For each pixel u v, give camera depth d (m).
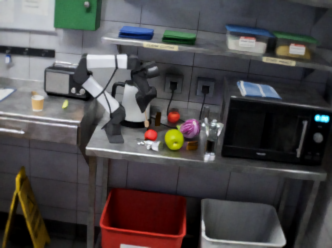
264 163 2.039
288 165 2.043
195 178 2.618
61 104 2.255
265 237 2.555
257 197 2.648
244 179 2.606
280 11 2.238
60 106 2.226
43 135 2.098
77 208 2.738
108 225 2.457
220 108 2.309
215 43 2.212
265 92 2.077
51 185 2.687
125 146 2.057
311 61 2.095
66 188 2.688
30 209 2.445
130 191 2.550
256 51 2.105
